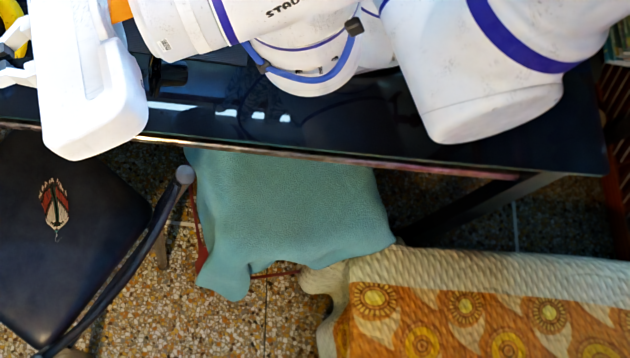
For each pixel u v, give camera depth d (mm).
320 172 1181
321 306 1509
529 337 1130
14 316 1114
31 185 1210
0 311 1120
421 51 695
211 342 1481
